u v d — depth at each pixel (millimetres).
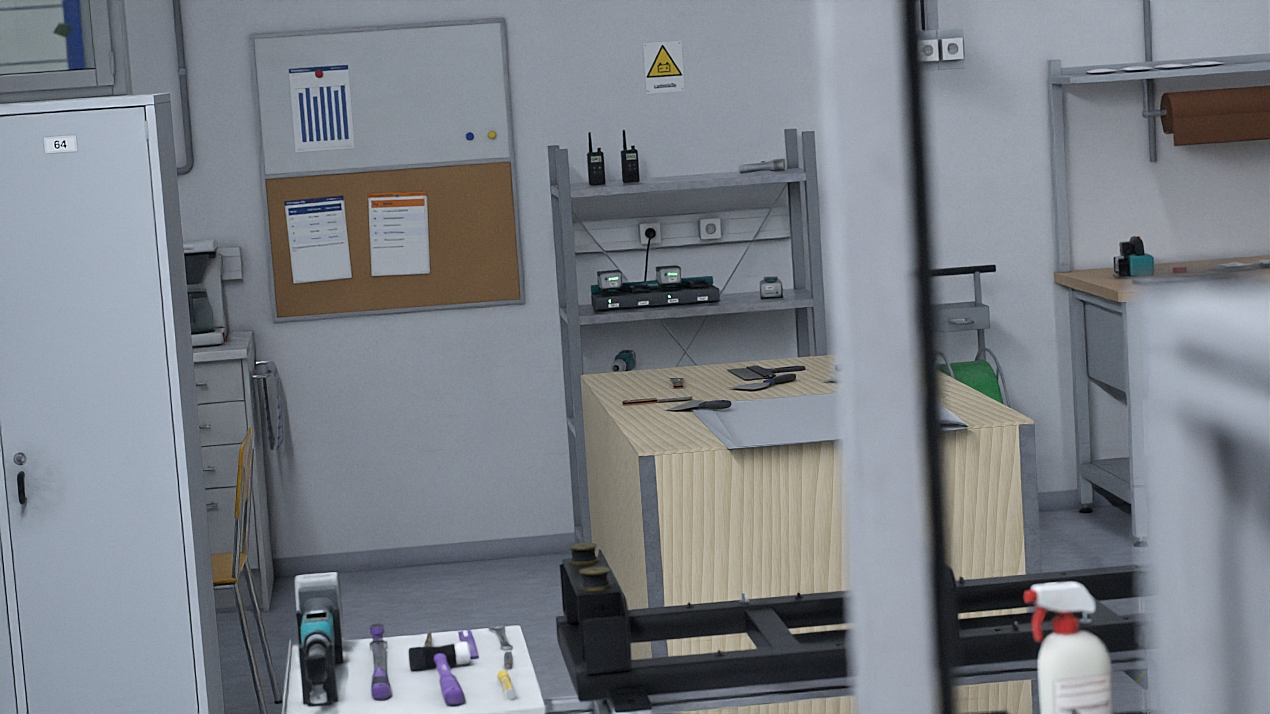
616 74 9288
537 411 9398
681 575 6259
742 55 9329
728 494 6248
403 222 9252
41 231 5500
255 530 8753
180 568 5614
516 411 9389
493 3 9212
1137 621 4285
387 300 9279
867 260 1464
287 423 9305
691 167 9356
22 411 5539
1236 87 9540
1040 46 9443
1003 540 6336
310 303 9250
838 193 1459
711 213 9323
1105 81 9150
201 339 8789
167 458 5584
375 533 9385
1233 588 934
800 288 9310
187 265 8779
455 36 9197
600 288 9093
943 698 1514
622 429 6612
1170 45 9495
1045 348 9576
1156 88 9508
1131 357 8800
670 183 8854
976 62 9425
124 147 5498
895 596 1488
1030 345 9568
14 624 5589
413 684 4309
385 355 9315
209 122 9152
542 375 9385
